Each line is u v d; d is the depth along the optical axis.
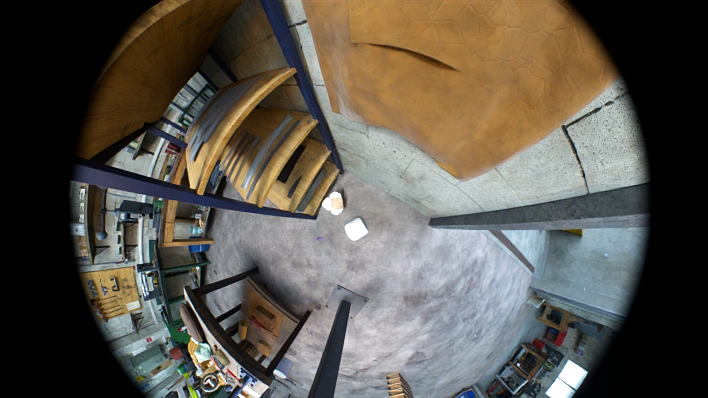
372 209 1.075
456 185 0.438
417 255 0.992
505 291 0.766
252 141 0.452
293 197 0.679
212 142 0.156
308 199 0.936
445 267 0.952
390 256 1.002
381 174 0.809
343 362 0.729
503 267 0.859
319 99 0.372
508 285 0.779
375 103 0.205
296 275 0.986
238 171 0.407
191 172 0.148
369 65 0.117
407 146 0.426
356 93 0.187
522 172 0.148
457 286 0.897
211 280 0.921
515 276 0.786
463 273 0.920
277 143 0.431
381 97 0.186
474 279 0.889
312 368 0.675
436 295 0.900
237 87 0.203
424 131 0.212
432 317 0.844
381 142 0.494
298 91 0.348
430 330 0.802
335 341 0.422
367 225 1.054
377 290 0.949
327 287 0.964
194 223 0.884
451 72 0.075
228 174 0.402
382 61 0.108
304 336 0.829
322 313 0.907
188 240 0.594
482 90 0.068
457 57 0.050
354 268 0.993
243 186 0.397
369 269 0.988
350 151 0.722
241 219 1.097
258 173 0.411
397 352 0.753
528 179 0.140
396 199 1.083
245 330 0.554
